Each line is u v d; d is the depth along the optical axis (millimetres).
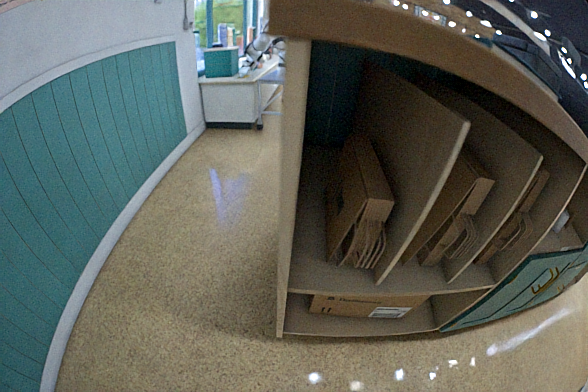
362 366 673
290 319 723
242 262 1027
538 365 385
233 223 1210
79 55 534
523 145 233
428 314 713
